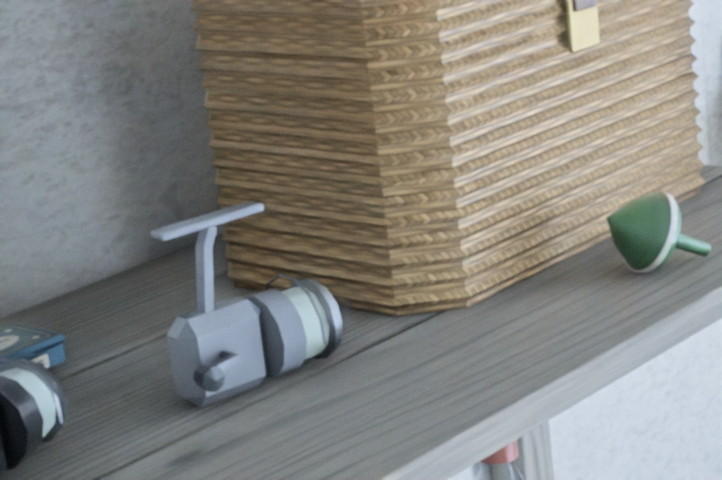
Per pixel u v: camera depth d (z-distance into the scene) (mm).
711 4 1768
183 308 1149
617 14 1166
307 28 1065
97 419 978
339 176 1081
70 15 1194
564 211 1143
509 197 1102
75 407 1000
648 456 1772
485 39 1071
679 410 1805
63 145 1201
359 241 1083
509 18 1086
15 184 1176
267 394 988
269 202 1133
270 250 1146
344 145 1074
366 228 1082
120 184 1241
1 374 933
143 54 1244
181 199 1284
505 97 1091
